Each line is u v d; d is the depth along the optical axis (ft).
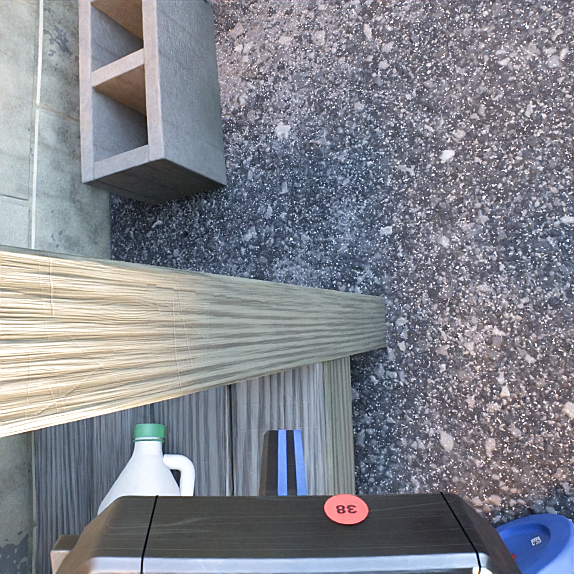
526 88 2.385
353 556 0.347
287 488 0.484
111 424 2.336
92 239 3.435
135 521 0.382
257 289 1.350
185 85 2.864
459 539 0.361
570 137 2.285
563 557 1.745
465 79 2.524
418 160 2.611
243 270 3.062
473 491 2.384
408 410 2.554
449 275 2.503
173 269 1.030
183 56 2.885
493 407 2.371
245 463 1.995
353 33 2.824
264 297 1.385
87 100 2.881
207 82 3.098
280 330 1.464
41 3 3.139
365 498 0.410
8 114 2.882
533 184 2.350
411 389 2.554
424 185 2.589
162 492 1.917
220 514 0.391
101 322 0.839
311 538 0.365
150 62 2.671
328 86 2.876
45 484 2.528
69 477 2.448
